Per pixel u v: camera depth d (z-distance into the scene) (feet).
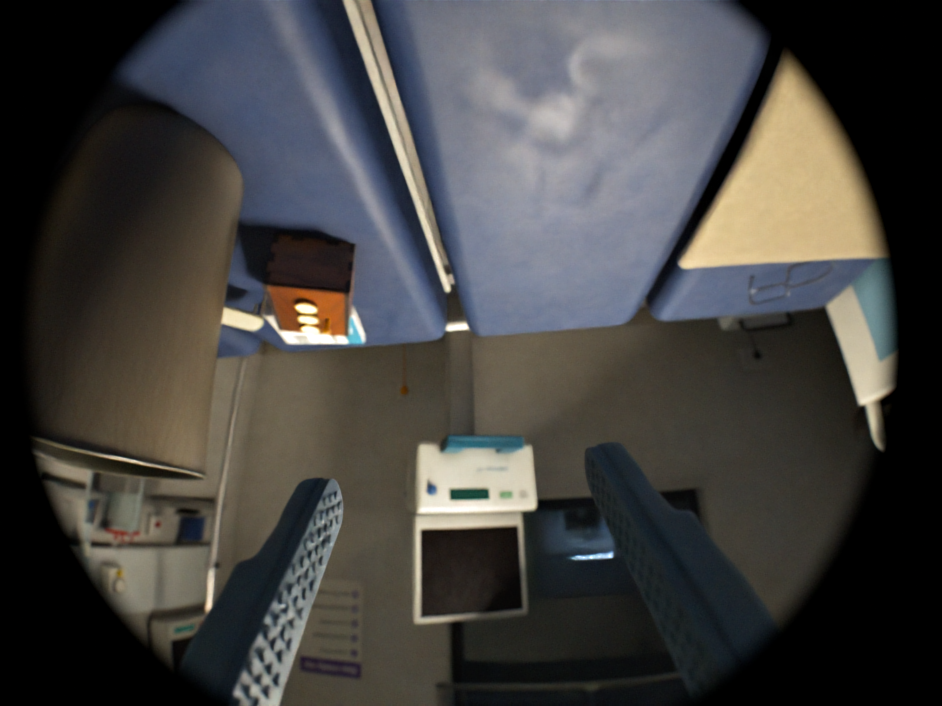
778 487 5.391
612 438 6.133
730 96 0.996
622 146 1.188
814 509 5.137
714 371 6.289
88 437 0.615
